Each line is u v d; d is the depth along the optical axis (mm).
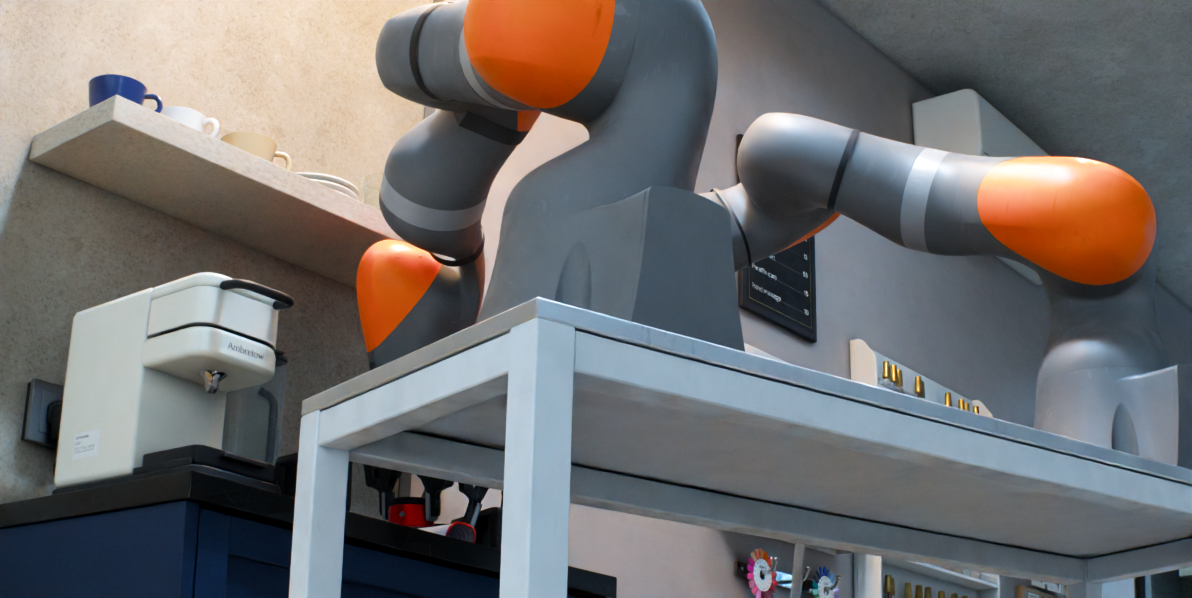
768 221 2182
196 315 1761
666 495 1649
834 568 3502
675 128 1461
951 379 4156
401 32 1827
